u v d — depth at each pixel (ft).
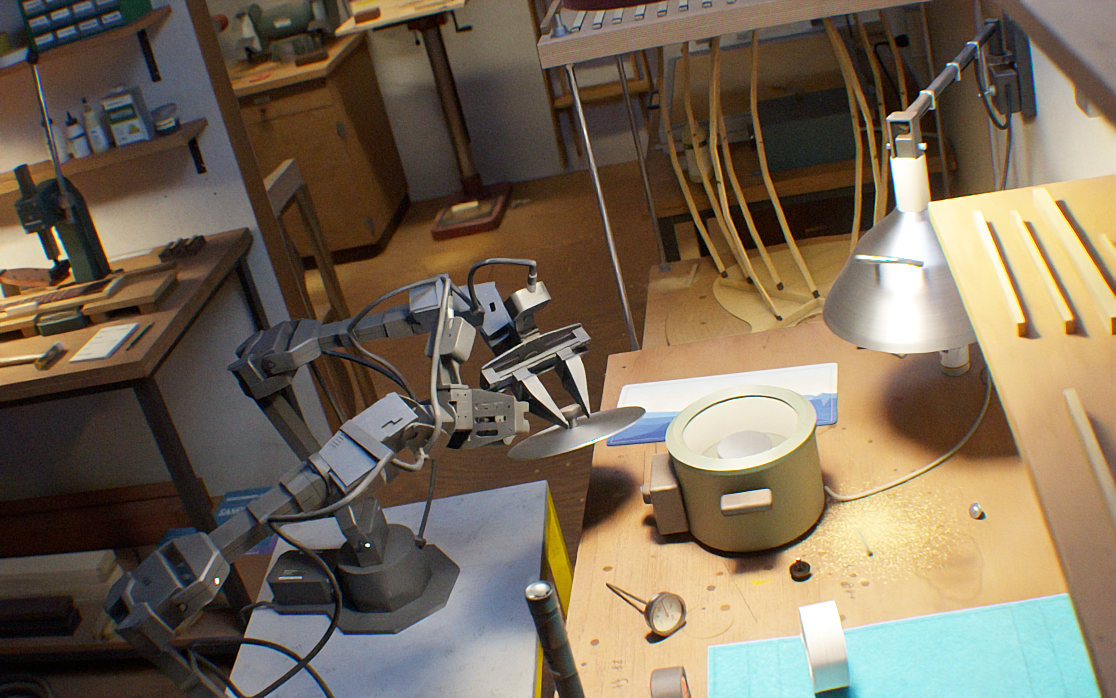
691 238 15.245
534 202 17.705
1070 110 4.757
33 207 8.737
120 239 10.375
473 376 13.354
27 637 9.908
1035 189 3.678
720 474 4.609
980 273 3.395
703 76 10.737
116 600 3.950
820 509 4.851
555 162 18.484
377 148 17.716
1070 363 2.873
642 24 5.850
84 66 9.650
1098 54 1.569
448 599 5.929
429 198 18.993
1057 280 3.249
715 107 6.724
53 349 8.562
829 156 8.705
